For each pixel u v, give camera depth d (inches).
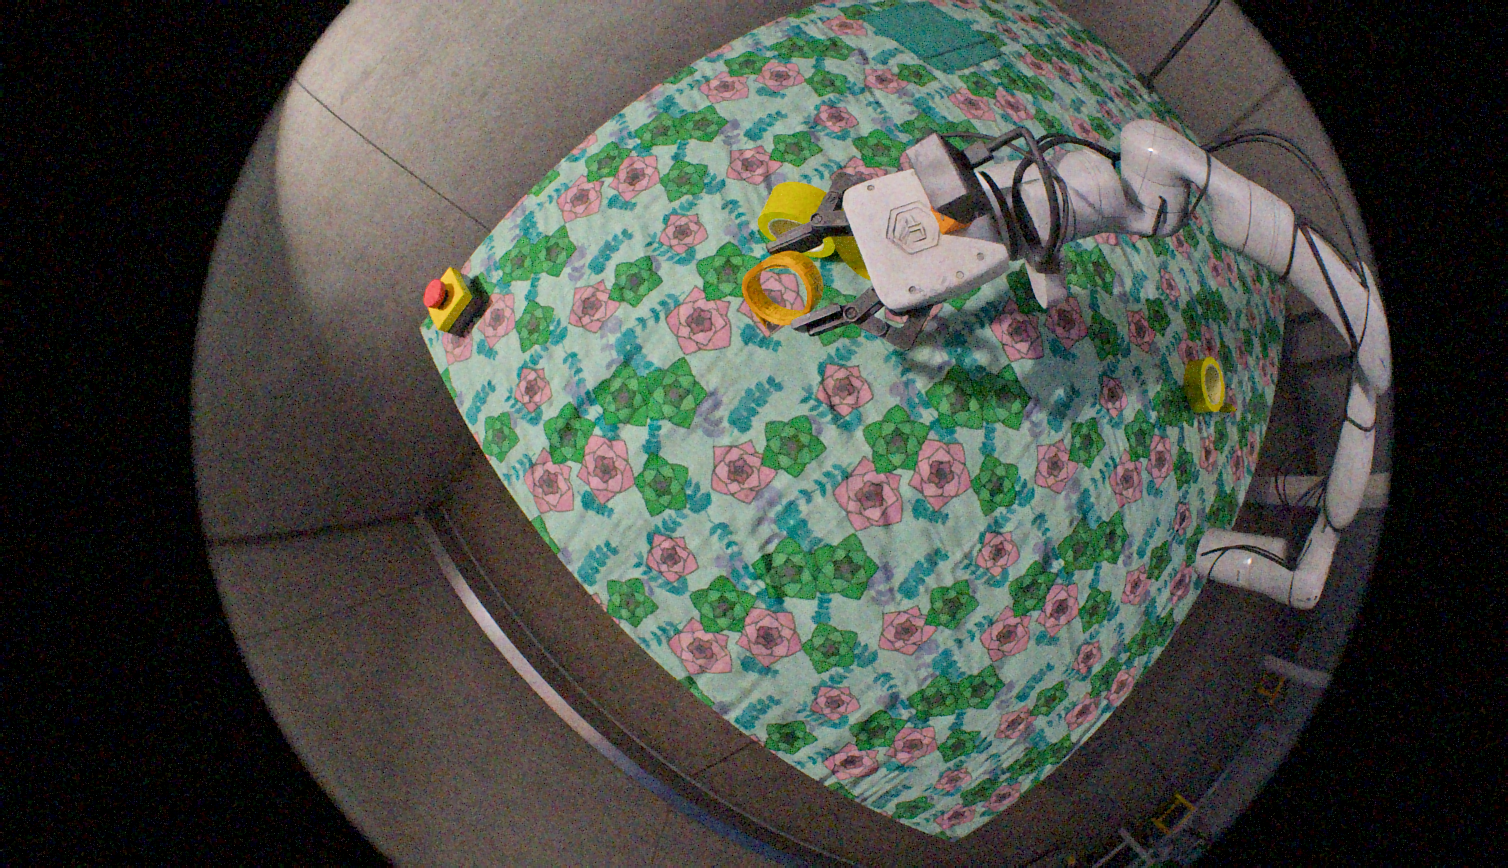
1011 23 20.67
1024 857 40.67
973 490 18.02
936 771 16.77
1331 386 29.34
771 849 38.61
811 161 19.24
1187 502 17.79
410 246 19.73
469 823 13.99
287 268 8.98
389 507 35.18
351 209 12.43
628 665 46.05
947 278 10.17
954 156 7.16
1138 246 19.00
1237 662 43.12
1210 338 18.58
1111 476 17.99
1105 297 18.71
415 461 36.19
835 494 18.04
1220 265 19.05
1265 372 18.40
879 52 19.99
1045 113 19.72
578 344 18.58
